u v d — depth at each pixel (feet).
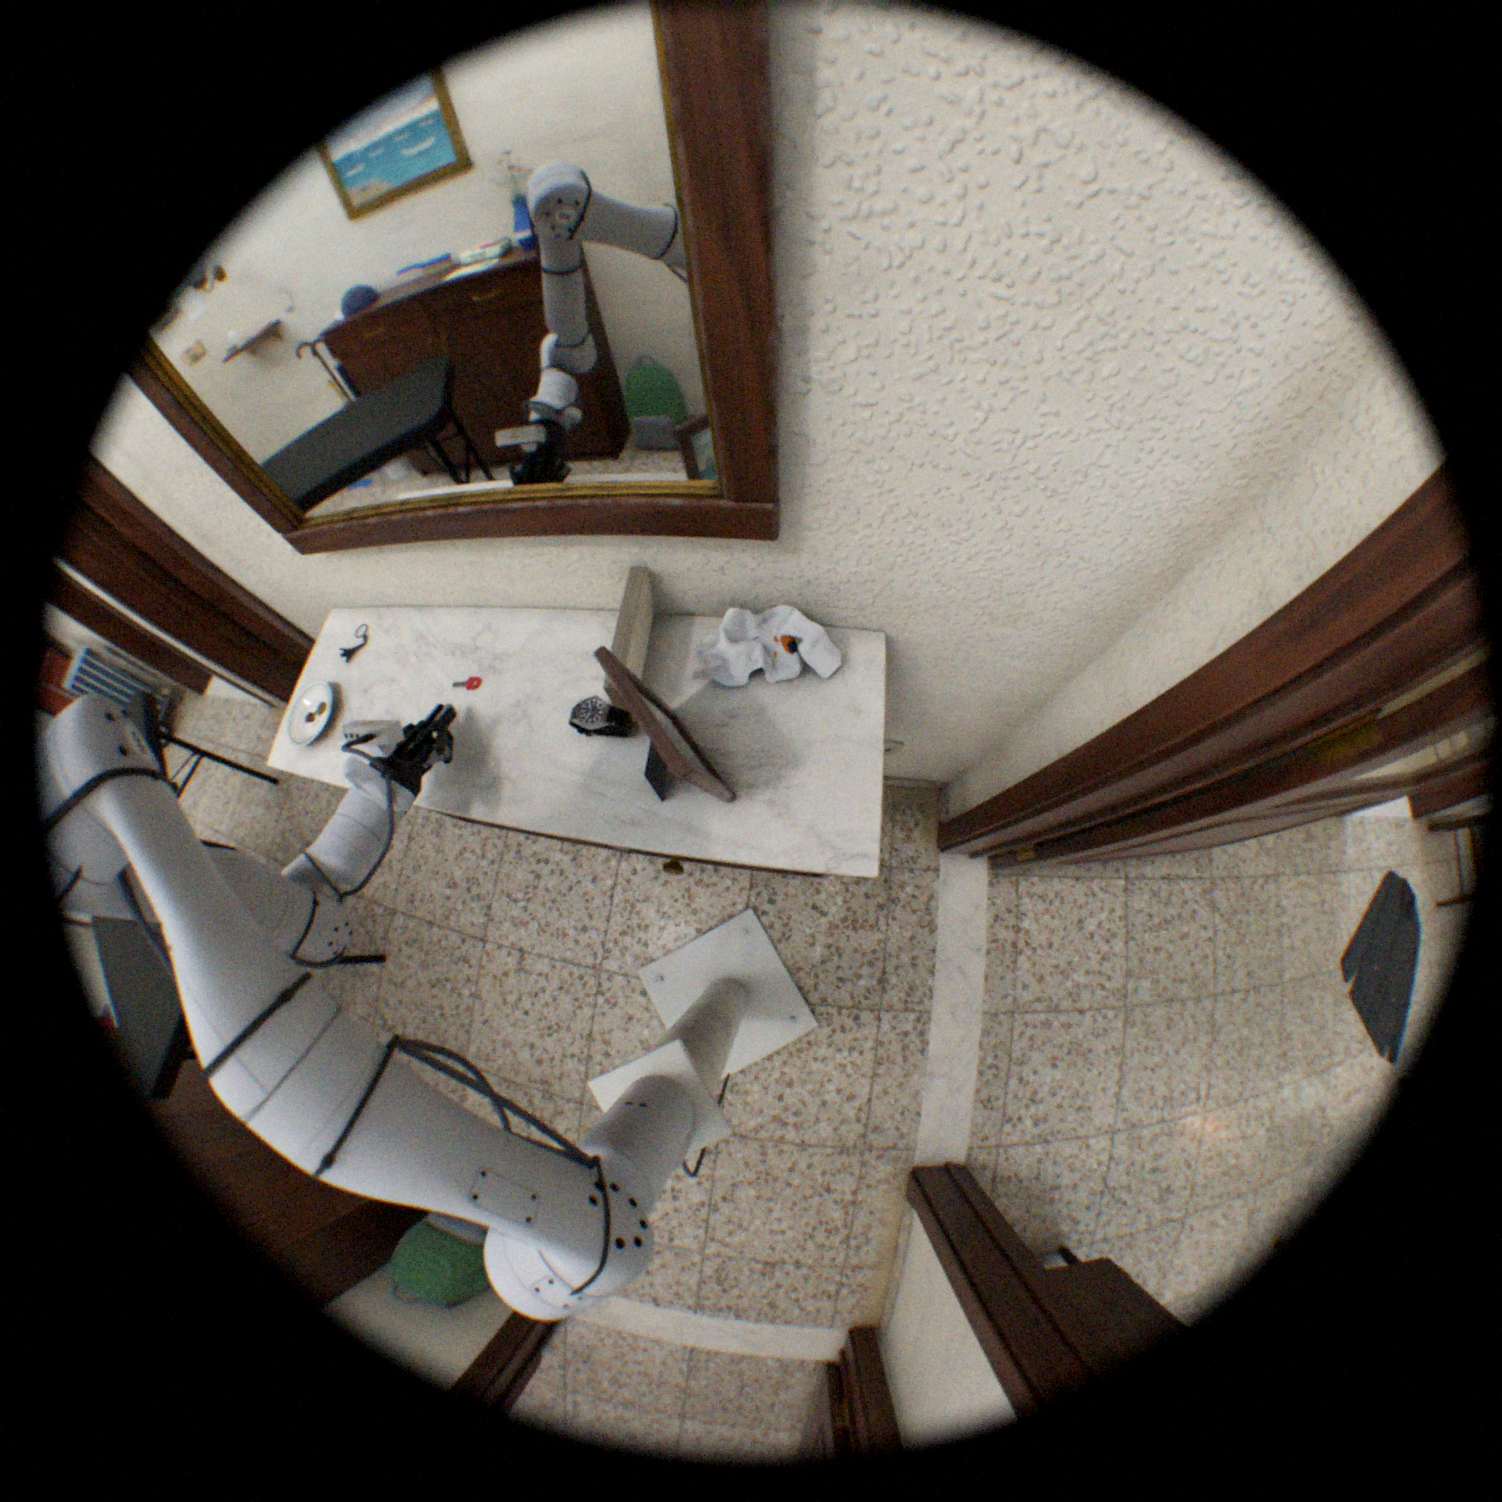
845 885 4.180
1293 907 3.661
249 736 5.026
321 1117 0.439
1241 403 0.776
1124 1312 1.499
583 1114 3.434
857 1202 3.074
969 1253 1.928
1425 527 0.428
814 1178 3.188
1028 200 0.561
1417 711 0.696
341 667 2.200
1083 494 1.235
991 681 2.427
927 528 1.514
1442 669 0.541
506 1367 1.473
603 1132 1.091
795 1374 2.261
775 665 2.050
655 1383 2.185
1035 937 3.896
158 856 0.400
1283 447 0.818
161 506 1.346
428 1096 0.633
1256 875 3.871
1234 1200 2.431
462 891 4.226
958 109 0.428
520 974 3.926
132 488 1.156
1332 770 1.047
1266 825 2.364
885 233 0.702
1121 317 0.724
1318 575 0.813
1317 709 0.952
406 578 2.084
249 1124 0.369
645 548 1.793
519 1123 3.373
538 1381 2.058
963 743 3.319
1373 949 3.184
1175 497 1.131
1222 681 1.194
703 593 2.042
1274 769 1.328
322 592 2.238
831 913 4.091
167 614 2.858
